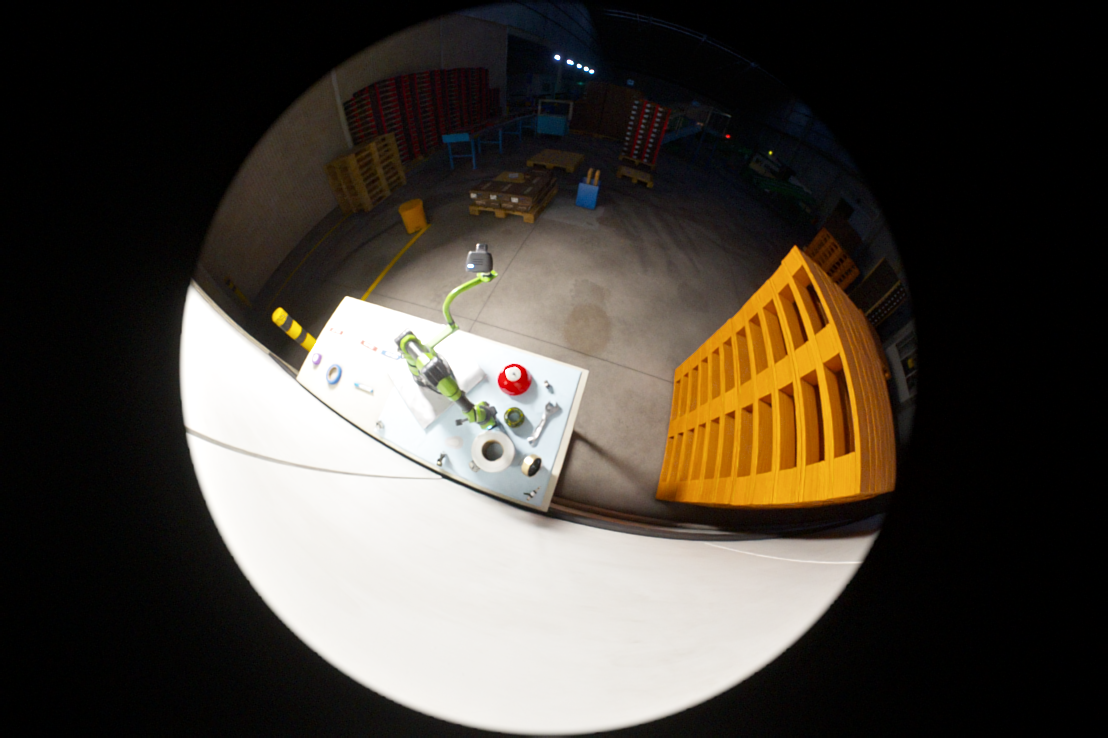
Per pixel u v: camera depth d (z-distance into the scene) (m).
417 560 0.190
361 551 0.145
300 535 0.099
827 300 0.563
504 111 7.333
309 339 1.398
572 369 1.093
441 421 0.950
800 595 0.111
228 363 0.247
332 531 0.143
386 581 0.124
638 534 0.835
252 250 1.820
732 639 0.085
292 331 1.195
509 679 0.061
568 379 1.071
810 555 0.295
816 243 3.075
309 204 2.742
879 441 0.299
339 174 2.354
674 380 2.104
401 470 0.629
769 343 0.941
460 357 1.062
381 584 0.116
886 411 0.359
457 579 0.188
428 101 3.178
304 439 0.325
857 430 0.321
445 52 2.485
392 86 1.995
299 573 0.061
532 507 0.837
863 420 0.330
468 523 0.423
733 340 1.302
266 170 1.168
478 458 0.805
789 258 0.787
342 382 0.972
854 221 4.209
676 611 0.181
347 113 1.957
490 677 0.059
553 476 0.894
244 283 1.890
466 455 0.902
